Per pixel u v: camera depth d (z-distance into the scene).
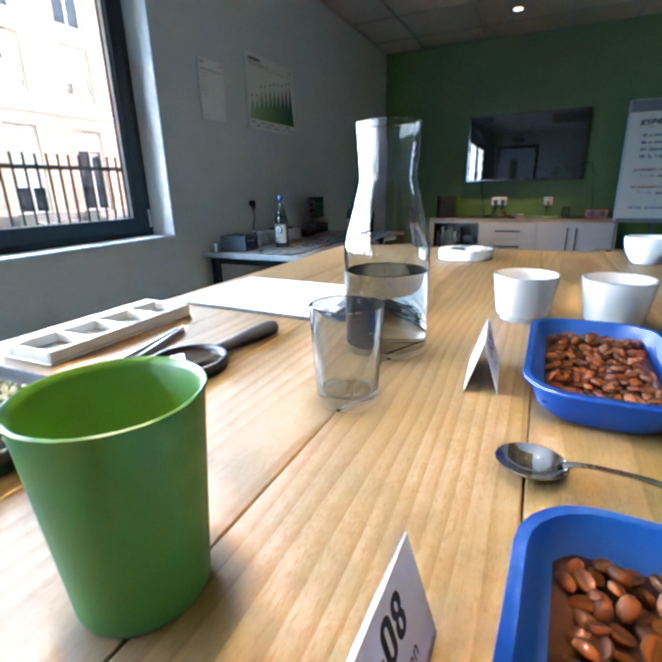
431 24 3.962
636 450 0.314
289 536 0.244
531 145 4.447
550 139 4.364
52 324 1.784
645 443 0.322
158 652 0.184
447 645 0.184
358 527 0.249
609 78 4.110
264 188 3.023
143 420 0.228
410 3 3.494
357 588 0.211
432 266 1.047
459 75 4.615
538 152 4.439
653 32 3.892
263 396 0.410
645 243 0.971
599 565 0.196
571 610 0.183
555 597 0.188
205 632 0.192
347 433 0.345
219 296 0.780
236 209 2.772
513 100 4.478
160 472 0.169
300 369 0.469
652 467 0.295
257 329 0.554
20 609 0.205
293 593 0.210
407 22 3.899
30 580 0.220
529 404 0.386
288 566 0.225
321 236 3.207
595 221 4.103
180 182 2.323
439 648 0.183
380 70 4.729
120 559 0.172
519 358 0.484
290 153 3.275
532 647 0.170
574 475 0.289
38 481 0.159
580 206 4.499
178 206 2.329
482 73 4.524
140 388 0.224
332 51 3.694
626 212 3.959
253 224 2.907
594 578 0.192
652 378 0.377
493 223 4.477
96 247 1.910
